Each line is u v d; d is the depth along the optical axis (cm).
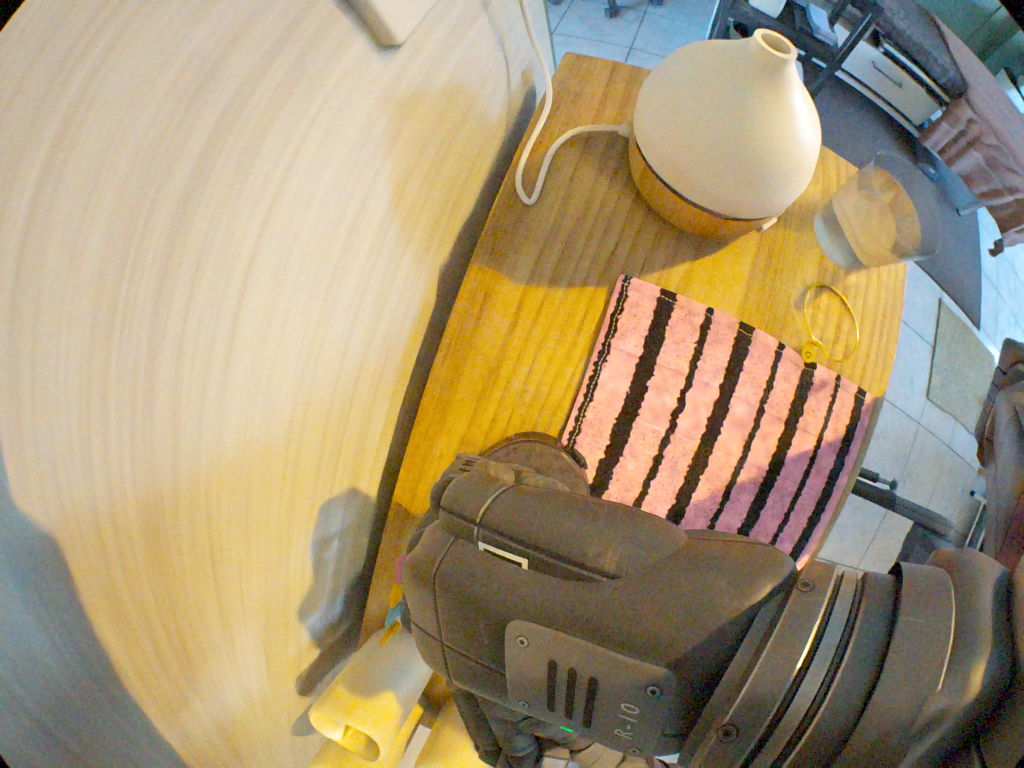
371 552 35.1
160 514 9.5
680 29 86.0
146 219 6.1
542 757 11.1
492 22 15.7
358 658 24.6
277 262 12.5
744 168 12.6
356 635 38.1
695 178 14.8
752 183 13.2
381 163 15.5
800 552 21.4
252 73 6.5
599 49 94.6
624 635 5.7
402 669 24.6
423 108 15.9
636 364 23.1
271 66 7.0
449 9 12.0
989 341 64.4
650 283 22.5
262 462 15.7
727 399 22.1
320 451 20.8
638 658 5.3
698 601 5.4
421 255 23.8
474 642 7.7
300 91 8.8
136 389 7.7
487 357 25.4
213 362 11.0
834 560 93.3
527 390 25.1
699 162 13.8
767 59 7.9
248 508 15.3
